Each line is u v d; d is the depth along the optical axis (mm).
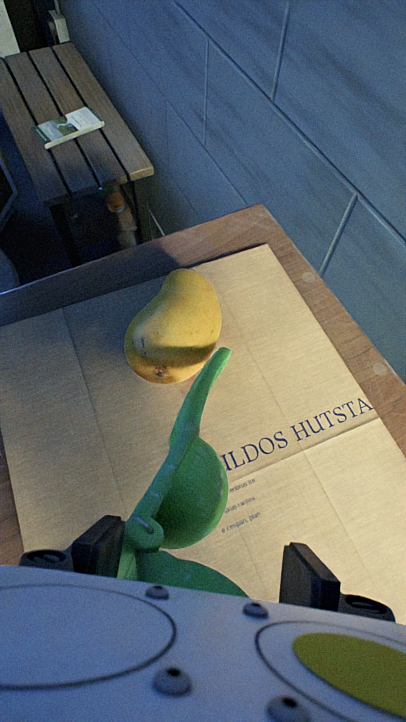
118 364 365
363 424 343
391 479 322
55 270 1612
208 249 437
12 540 300
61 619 51
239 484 318
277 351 375
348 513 310
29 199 1795
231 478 320
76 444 330
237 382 359
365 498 315
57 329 381
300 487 318
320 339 382
